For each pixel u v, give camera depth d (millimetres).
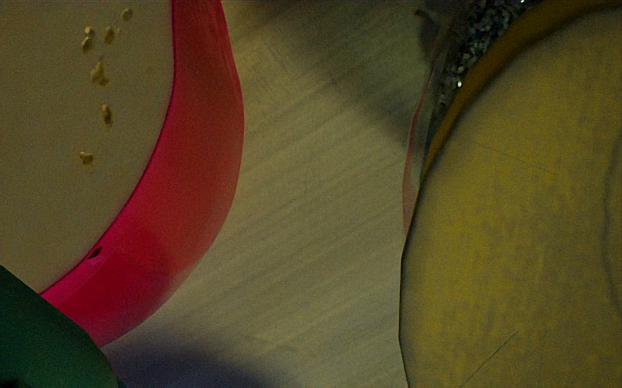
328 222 267
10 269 232
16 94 248
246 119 265
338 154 262
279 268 274
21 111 246
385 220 263
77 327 99
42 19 253
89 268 228
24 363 91
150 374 293
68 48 247
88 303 236
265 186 269
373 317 271
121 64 239
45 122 242
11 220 237
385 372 275
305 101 260
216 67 252
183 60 237
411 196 260
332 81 257
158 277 248
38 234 233
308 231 269
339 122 259
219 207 260
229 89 257
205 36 250
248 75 262
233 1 257
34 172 239
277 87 261
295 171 266
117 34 242
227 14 259
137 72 237
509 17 232
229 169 258
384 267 267
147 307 256
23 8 256
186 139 236
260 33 258
